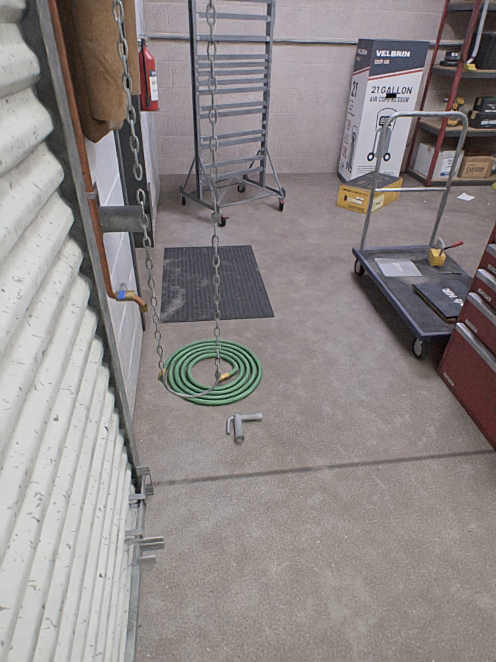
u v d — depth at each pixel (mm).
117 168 1585
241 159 3313
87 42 807
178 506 1322
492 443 1540
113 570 904
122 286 1136
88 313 863
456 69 3580
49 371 609
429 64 3969
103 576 819
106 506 872
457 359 1719
